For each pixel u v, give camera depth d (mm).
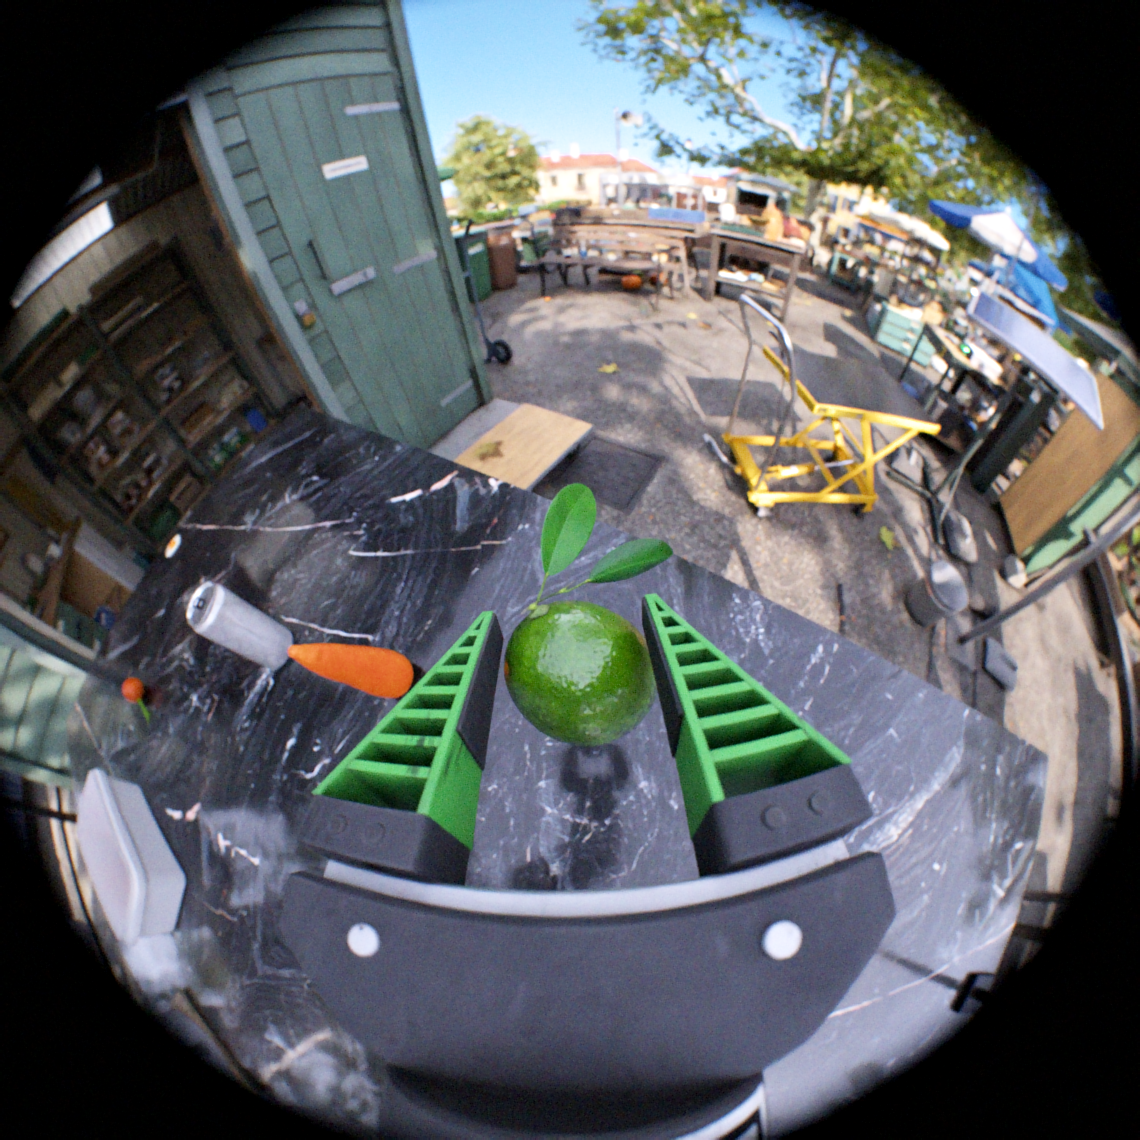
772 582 1278
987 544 1206
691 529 1450
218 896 196
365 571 458
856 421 1825
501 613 406
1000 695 789
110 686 365
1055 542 753
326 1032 114
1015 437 988
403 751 73
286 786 298
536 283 3833
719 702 75
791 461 1634
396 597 430
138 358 1160
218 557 520
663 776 295
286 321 838
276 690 367
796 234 2911
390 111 570
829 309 3256
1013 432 995
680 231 2423
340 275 958
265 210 552
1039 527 851
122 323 817
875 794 239
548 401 2063
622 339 2525
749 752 58
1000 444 1134
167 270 994
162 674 383
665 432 1809
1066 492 635
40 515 729
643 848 259
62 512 937
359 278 1014
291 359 1007
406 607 421
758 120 3051
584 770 306
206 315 1487
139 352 1145
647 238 2622
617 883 242
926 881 160
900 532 1330
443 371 1707
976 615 1019
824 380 995
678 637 99
